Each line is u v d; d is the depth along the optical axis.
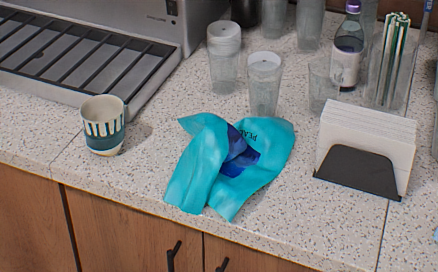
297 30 1.429
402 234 0.896
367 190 0.964
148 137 1.073
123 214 1.031
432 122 1.134
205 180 0.913
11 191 1.133
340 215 0.925
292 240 0.880
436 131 1.044
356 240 0.884
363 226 0.907
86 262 1.161
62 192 1.078
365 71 1.281
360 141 0.933
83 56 1.291
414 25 1.475
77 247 1.145
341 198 0.956
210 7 1.377
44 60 1.273
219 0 1.429
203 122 0.959
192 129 1.020
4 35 1.358
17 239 1.219
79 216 1.087
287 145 1.029
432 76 1.271
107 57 1.290
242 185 0.937
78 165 1.006
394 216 0.926
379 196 0.961
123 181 0.976
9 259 1.277
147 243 1.048
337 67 1.181
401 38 1.078
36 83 1.147
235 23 1.327
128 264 1.106
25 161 1.026
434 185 0.988
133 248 1.073
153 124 1.106
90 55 1.245
